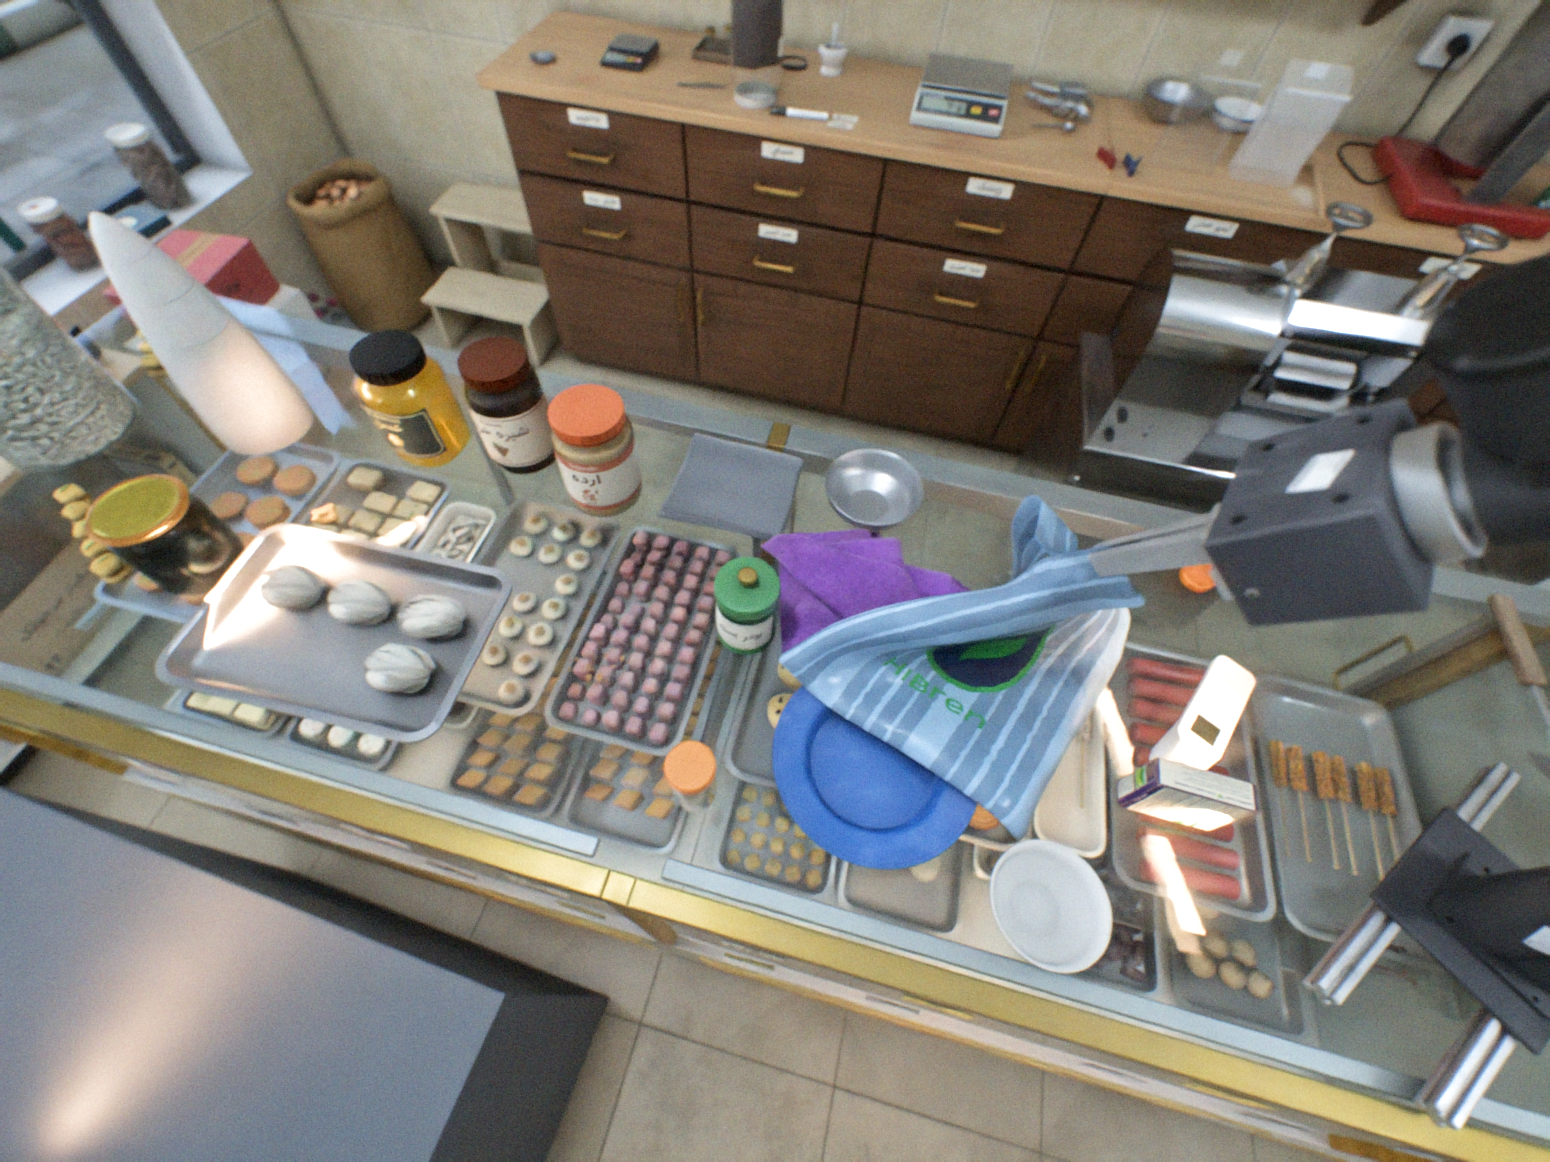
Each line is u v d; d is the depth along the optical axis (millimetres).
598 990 1349
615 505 777
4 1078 681
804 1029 1328
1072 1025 542
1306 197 1436
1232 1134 1266
